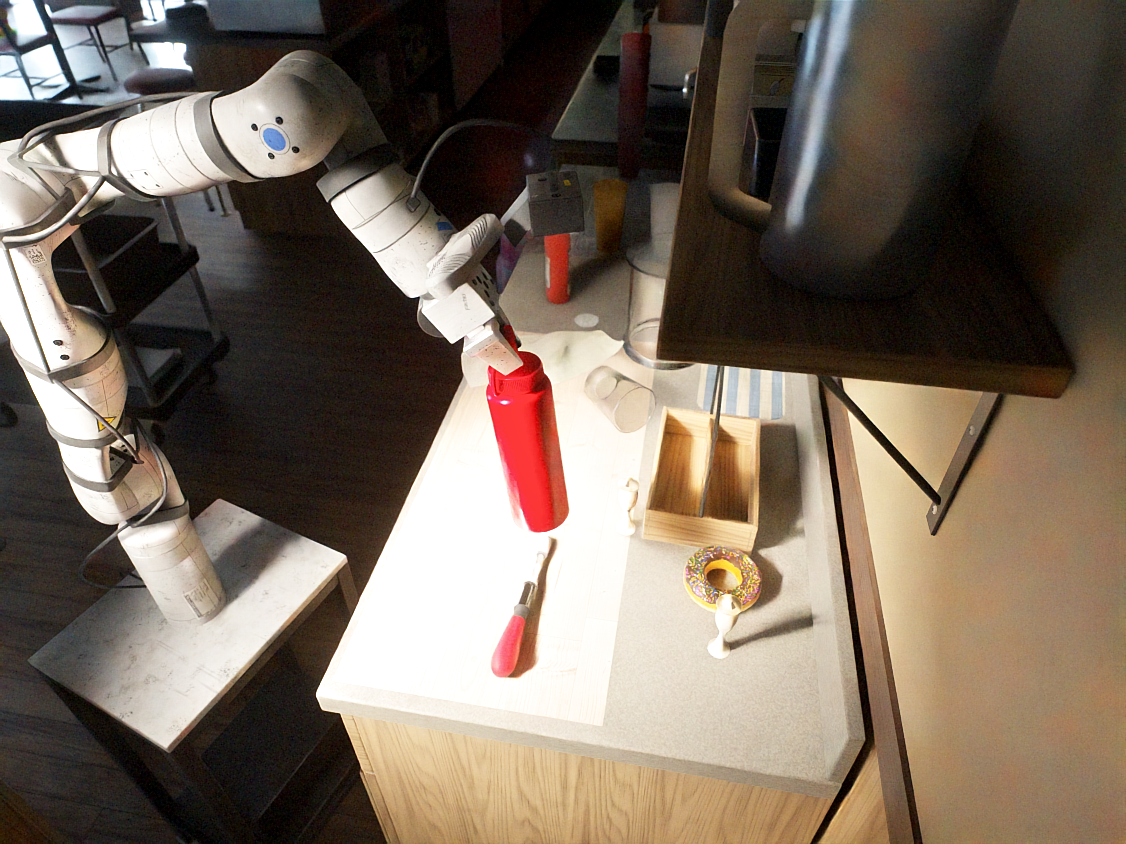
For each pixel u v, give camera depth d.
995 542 0.547
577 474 1.191
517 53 6.418
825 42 0.448
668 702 0.895
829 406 1.132
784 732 0.866
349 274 3.521
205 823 1.448
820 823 0.889
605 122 2.437
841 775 0.808
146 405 2.415
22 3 8.007
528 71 6.011
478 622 0.981
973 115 0.455
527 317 1.545
